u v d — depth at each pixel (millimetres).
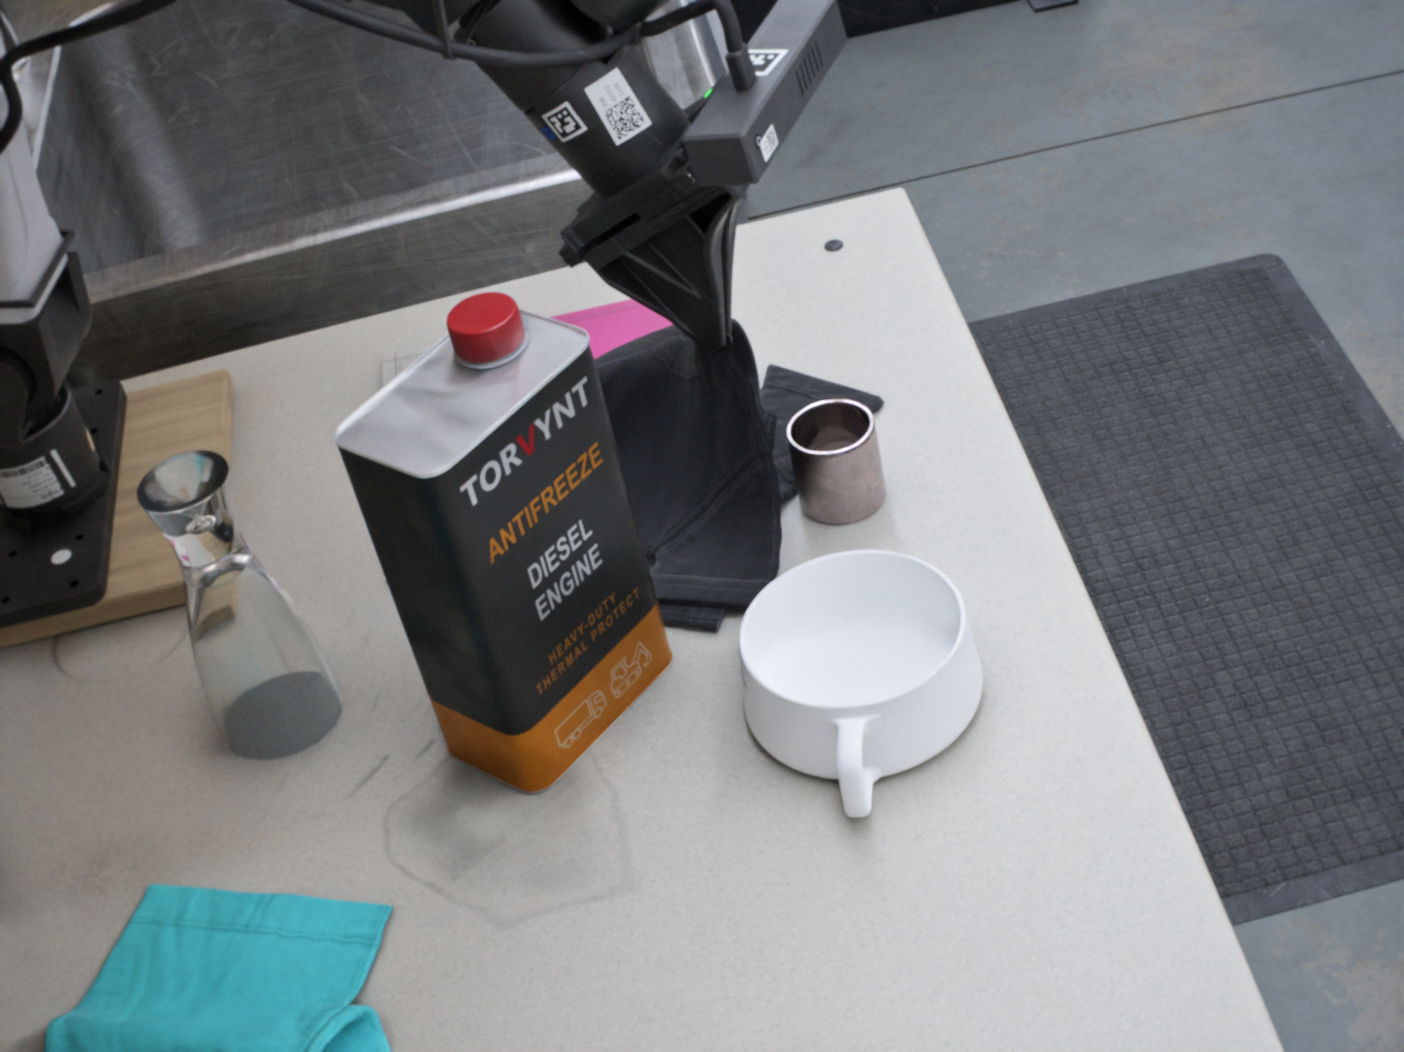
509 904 967
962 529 1100
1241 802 2062
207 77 1809
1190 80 3077
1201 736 2135
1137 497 2418
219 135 1842
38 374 1129
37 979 982
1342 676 2158
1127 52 3167
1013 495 1112
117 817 1054
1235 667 2196
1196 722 2150
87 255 1646
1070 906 909
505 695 975
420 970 947
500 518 930
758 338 1255
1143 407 2533
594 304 1313
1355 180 2817
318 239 1394
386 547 951
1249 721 2138
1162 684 2198
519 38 980
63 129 1665
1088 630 1030
